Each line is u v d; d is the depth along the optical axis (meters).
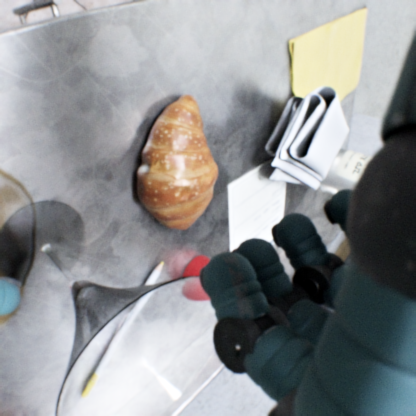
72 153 0.240
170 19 0.255
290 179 0.481
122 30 0.228
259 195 0.482
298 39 0.397
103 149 0.260
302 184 0.550
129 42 0.237
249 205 0.471
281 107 0.440
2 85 0.182
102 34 0.218
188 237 0.394
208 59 0.305
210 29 0.291
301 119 0.377
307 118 0.405
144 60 0.254
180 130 0.273
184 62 0.285
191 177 0.279
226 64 0.327
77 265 0.284
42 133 0.216
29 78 0.193
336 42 0.491
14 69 0.184
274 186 0.508
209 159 0.297
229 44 0.318
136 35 0.238
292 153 0.382
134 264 0.341
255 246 0.091
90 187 0.265
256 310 0.073
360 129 1.100
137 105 0.268
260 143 0.434
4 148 0.199
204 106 0.328
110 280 0.323
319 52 0.458
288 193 0.564
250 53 0.347
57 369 0.310
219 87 0.333
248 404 0.433
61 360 0.310
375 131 1.079
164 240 0.363
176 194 0.277
